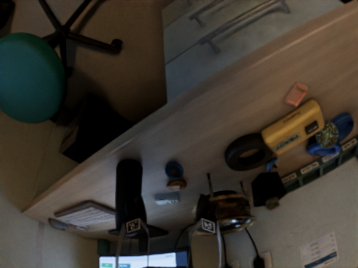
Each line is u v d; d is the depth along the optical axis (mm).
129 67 1044
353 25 170
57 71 468
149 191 491
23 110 535
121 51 965
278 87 271
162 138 341
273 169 461
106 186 463
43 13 708
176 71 395
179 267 140
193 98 286
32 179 871
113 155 369
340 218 439
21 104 515
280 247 537
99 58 978
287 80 261
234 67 263
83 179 435
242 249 622
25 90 478
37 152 969
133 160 376
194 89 295
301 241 498
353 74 242
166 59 453
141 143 347
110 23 837
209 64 338
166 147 360
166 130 327
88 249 941
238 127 333
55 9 713
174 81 381
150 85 1147
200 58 365
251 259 571
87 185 458
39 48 403
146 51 981
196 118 311
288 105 299
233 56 308
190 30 460
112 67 1031
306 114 281
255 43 289
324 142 335
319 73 248
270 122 329
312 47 215
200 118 311
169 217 660
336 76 250
